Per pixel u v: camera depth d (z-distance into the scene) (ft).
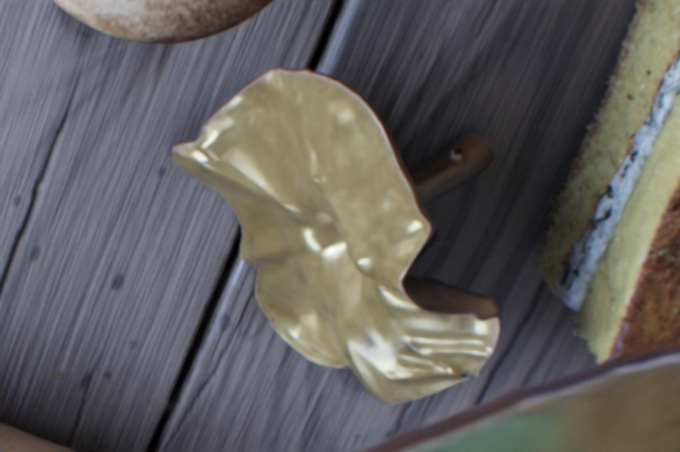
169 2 1.035
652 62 1.347
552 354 1.579
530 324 1.556
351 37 1.368
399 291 1.302
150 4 1.035
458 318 1.332
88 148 1.397
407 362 1.384
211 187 1.422
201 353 1.529
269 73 1.298
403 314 1.347
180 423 1.568
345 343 1.399
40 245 1.443
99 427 1.560
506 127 1.434
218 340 1.521
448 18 1.368
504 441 0.240
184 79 1.372
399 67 1.389
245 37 1.357
